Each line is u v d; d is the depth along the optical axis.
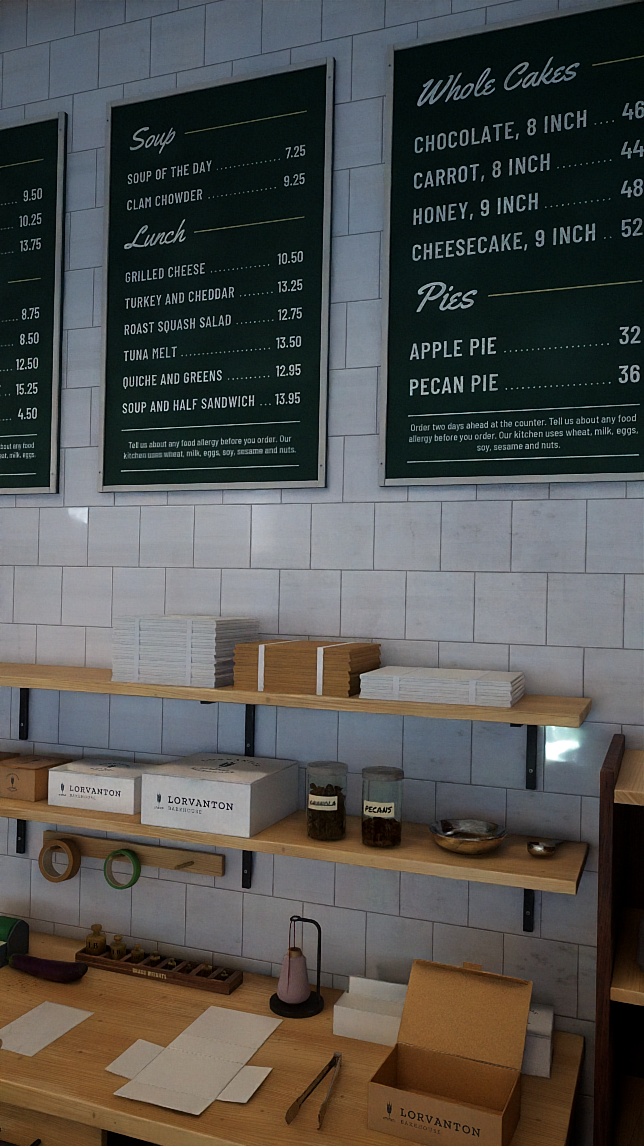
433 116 2.007
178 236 2.235
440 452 1.990
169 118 2.249
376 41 2.070
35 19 2.416
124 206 2.293
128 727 2.282
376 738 2.047
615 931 1.605
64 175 2.365
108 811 2.043
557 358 1.903
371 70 2.073
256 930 2.147
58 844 2.271
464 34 1.977
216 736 2.192
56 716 2.361
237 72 2.197
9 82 2.444
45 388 2.372
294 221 2.124
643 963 1.536
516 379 1.933
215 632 1.922
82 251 2.351
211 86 2.201
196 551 2.219
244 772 1.958
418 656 2.014
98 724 2.314
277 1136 1.507
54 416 2.353
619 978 1.497
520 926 1.926
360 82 2.082
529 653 1.927
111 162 2.309
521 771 1.930
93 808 2.056
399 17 2.051
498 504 1.955
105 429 2.304
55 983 2.064
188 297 2.223
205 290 2.206
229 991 2.022
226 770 1.975
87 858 2.320
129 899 2.274
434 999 1.697
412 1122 1.501
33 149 2.397
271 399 2.139
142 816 1.946
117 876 2.287
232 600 2.182
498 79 1.956
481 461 1.957
